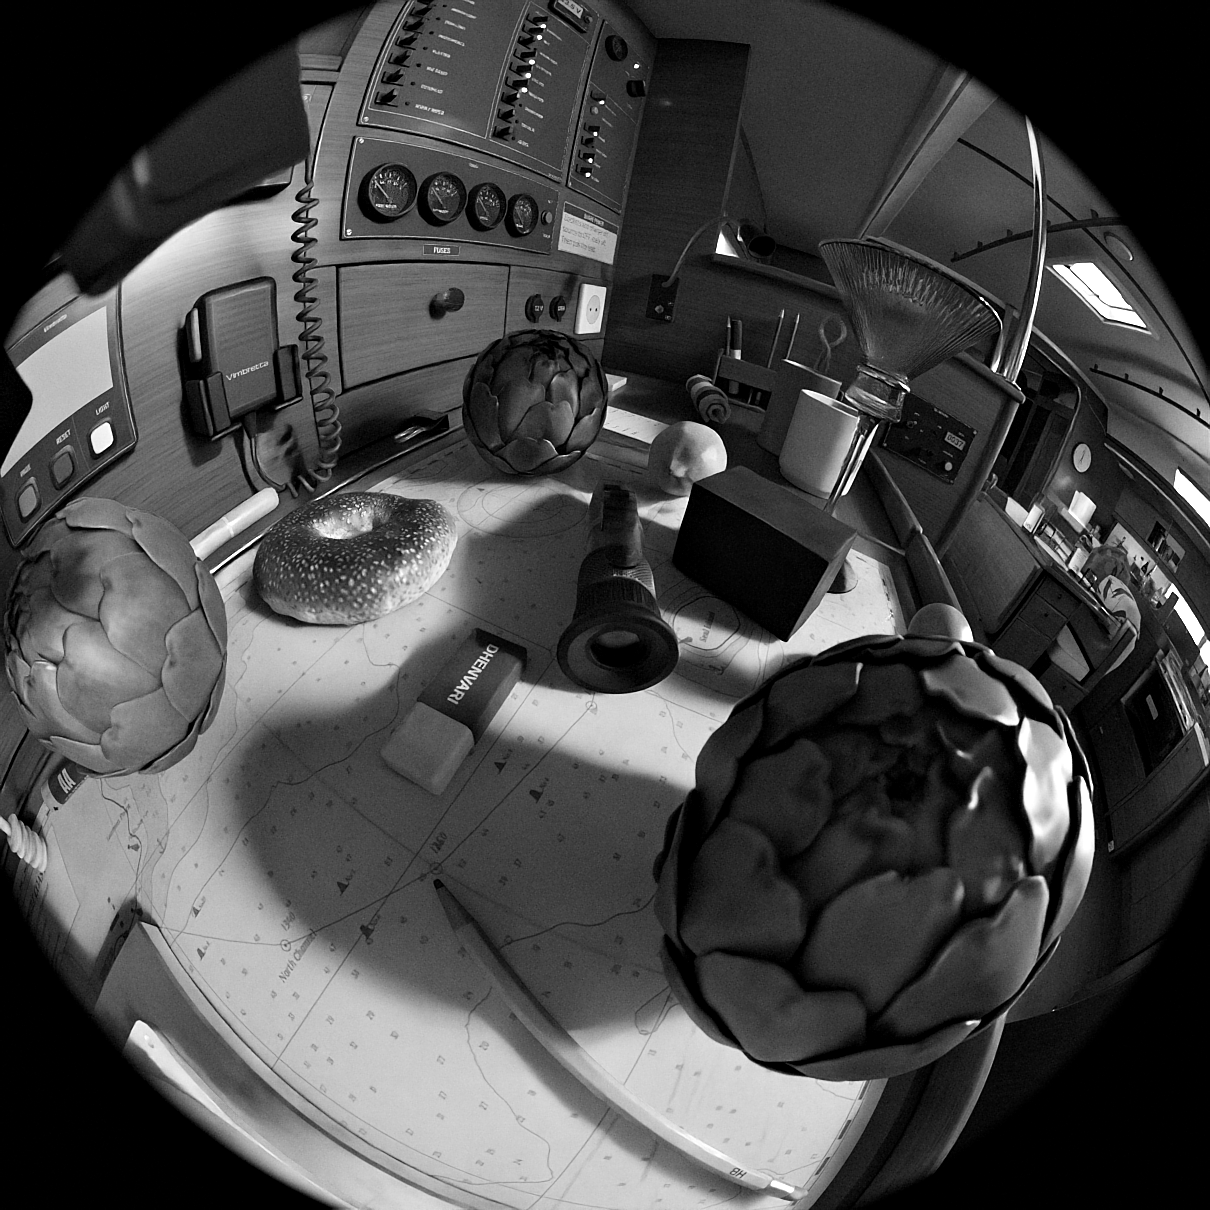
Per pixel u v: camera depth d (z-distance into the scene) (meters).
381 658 0.151
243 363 0.140
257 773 0.104
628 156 0.355
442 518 0.186
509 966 0.077
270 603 0.142
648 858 0.111
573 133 0.251
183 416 0.135
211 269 0.094
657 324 0.580
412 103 0.099
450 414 0.374
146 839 0.065
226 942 0.057
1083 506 1.506
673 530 0.251
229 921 0.063
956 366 0.393
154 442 0.122
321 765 0.114
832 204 0.802
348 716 0.130
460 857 0.103
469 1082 0.051
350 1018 0.056
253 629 0.148
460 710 0.124
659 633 0.129
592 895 0.101
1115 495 1.285
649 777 0.133
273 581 0.135
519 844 0.110
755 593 0.186
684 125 0.300
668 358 0.613
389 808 0.110
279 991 0.053
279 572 0.136
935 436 0.481
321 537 0.155
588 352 0.210
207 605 0.088
